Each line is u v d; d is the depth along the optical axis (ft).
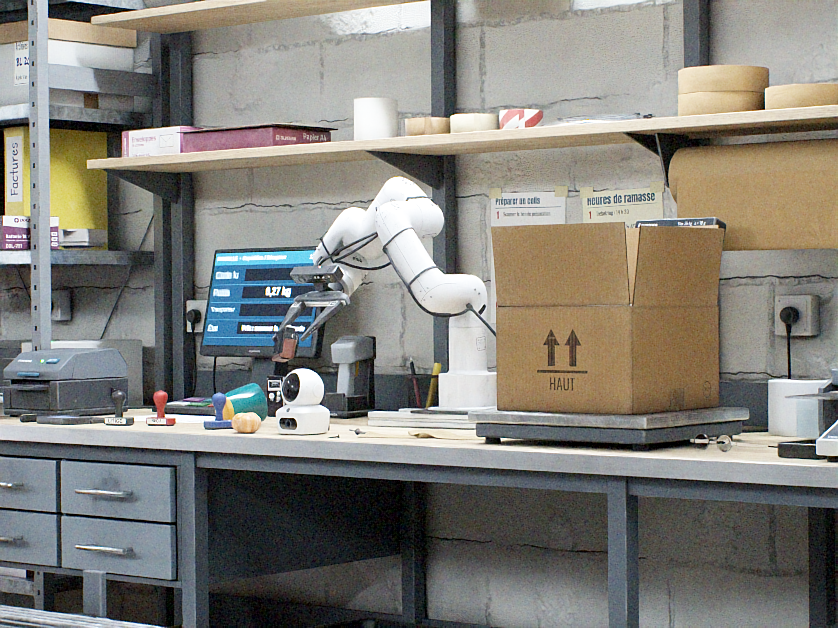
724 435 11.836
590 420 12.160
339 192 16.671
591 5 15.077
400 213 14.308
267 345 16.413
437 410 14.302
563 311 12.377
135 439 14.363
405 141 14.824
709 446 12.341
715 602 14.466
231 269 16.896
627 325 12.095
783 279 14.092
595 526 15.109
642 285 12.142
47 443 15.217
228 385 17.422
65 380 15.900
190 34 17.688
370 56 16.443
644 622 14.847
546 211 15.350
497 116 14.894
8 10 18.020
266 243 17.197
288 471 13.667
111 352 16.278
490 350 15.709
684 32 14.380
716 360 12.819
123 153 17.165
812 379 13.425
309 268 14.872
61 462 14.990
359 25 16.513
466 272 15.848
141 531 14.456
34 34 16.780
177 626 17.299
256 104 17.252
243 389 14.783
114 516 14.633
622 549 11.947
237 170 17.402
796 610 14.058
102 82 17.337
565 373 12.373
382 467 13.143
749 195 13.286
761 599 14.231
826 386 12.612
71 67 17.080
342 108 16.639
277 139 15.882
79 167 17.889
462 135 14.491
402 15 16.226
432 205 14.628
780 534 14.130
